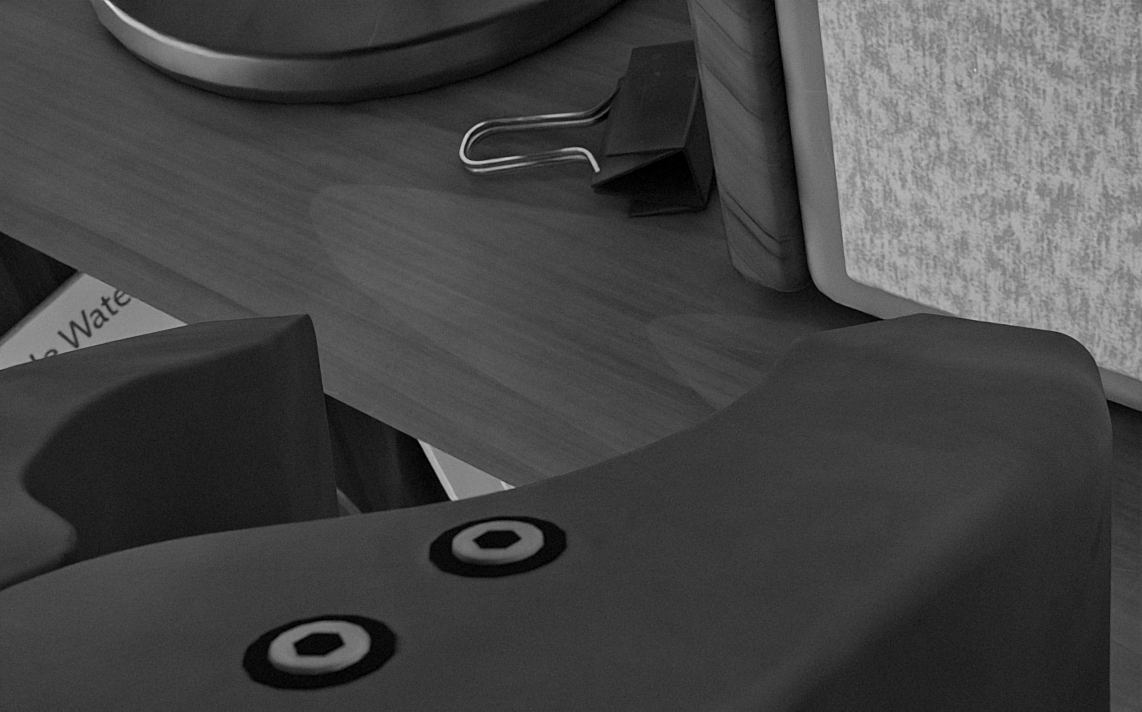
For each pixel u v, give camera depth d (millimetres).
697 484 125
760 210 339
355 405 366
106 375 160
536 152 407
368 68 419
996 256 313
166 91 444
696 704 99
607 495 124
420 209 401
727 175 337
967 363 156
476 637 107
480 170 400
